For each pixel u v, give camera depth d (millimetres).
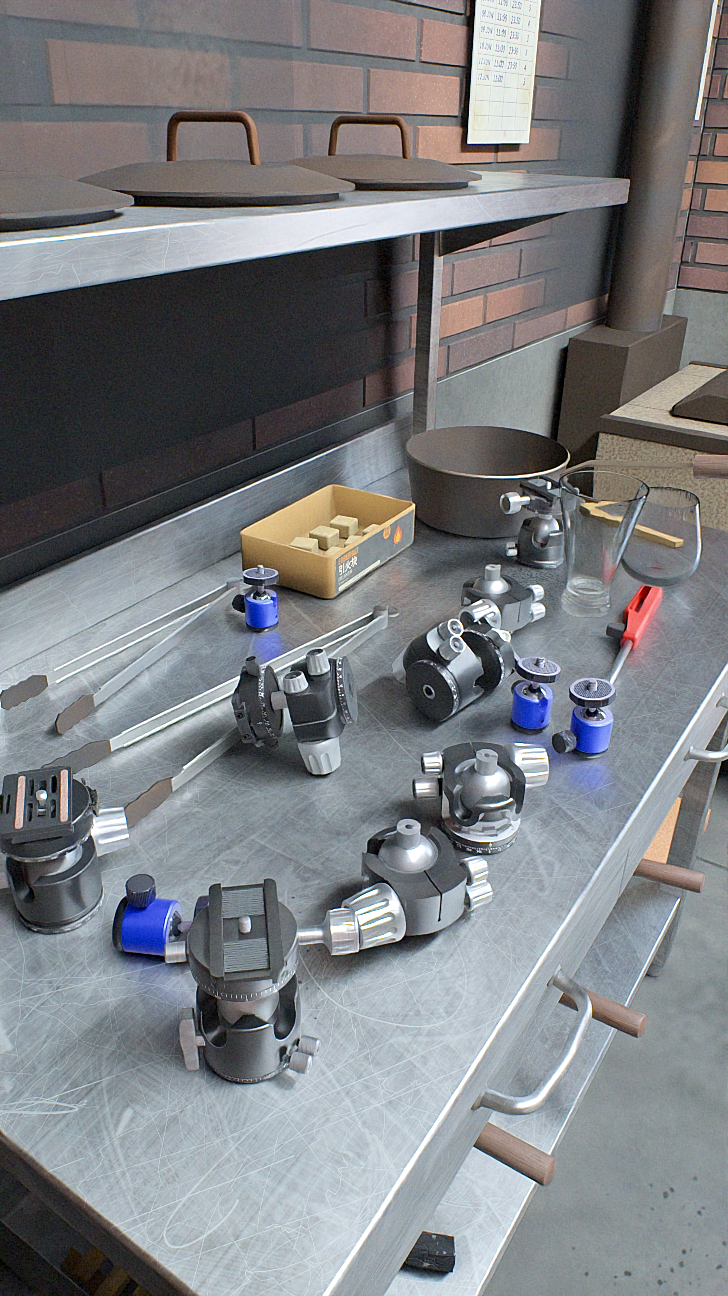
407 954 598
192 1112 499
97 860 618
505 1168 1077
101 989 569
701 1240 1194
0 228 491
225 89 940
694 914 1699
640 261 1841
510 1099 627
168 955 487
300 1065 507
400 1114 501
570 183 994
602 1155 1295
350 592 1054
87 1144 482
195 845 685
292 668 760
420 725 825
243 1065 504
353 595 1047
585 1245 1188
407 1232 586
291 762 775
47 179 541
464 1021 554
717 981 1564
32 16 744
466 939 610
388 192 804
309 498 1168
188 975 580
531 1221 1214
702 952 1621
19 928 611
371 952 599
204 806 723
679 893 1460
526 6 1357
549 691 812
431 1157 500
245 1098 507
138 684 877
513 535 1197
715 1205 1234
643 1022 1092
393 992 572
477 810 659
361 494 1187
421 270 1280
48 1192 476
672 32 1642
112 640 913
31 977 576
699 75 1693
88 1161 474
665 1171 1275
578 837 699
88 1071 520
